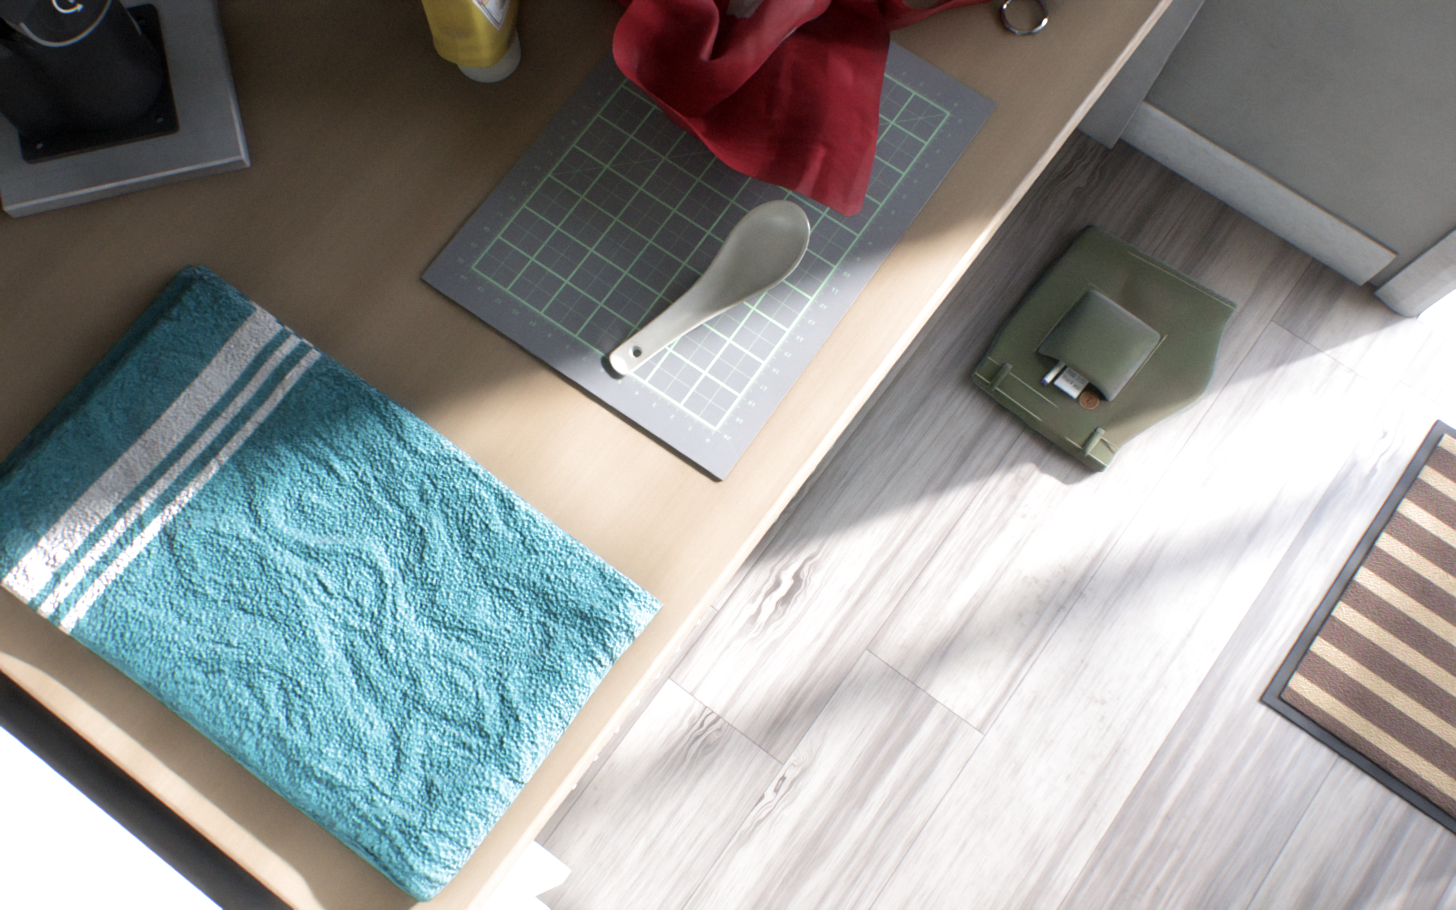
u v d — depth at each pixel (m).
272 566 0.696
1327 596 1.637
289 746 0.669
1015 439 1.689
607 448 0.739
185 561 0.695
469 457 0.729
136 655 0.682
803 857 1.540
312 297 0.760
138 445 0.712
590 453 0.738
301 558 0.697
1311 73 1.522
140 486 0.706
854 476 1.671
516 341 0.753
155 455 0.711
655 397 0.746
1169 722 1.593
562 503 0.729
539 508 0.728
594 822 1.546
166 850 0.709
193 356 0.726
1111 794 1.568
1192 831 1.558
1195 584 1.641
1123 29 0.821
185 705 0.677
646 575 0.719
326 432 0.716
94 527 0.700
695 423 0.742
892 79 0.806
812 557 1.640
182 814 0.680
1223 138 1.705
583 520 0.727
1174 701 1.600
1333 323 1.742
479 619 0.690
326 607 0.690
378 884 0.672
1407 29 1.390
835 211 0.780
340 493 0.707
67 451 0.708
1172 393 1.681
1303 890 1.543
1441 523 1.663
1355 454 1.693
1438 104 1.446
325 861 0.674
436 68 0.804
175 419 0.717
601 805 1.552
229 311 0.732
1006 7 0.824
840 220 0.779
